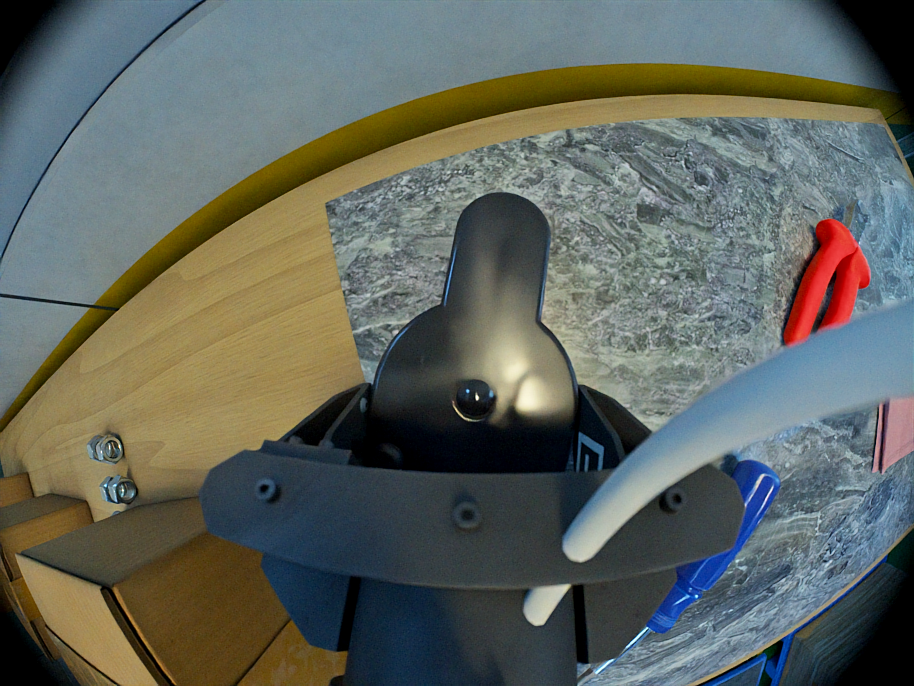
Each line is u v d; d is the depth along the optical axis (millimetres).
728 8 66
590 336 138
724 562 94
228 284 166
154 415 175
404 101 134
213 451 165
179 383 171
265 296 161
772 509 116
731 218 127
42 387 225
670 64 116
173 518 110
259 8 58
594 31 97
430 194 149
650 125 134
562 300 140
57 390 213
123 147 80
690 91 139
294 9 65
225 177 137
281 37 74
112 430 186
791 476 115
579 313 139
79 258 119
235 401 163
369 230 153
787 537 111
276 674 71
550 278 141
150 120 77
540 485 51
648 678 119
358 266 153
